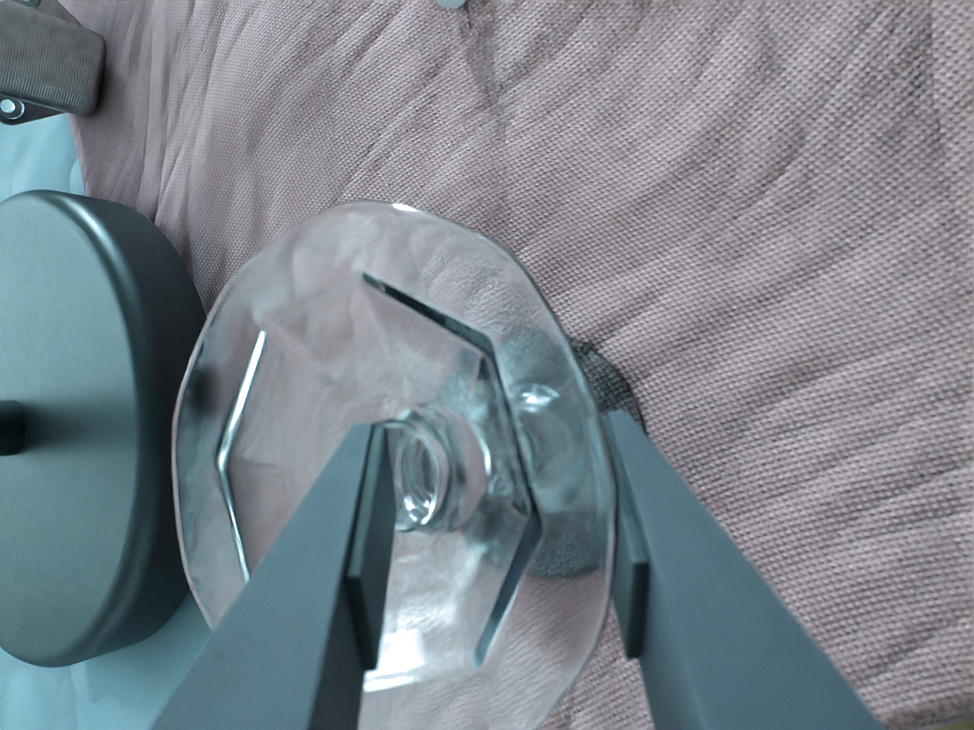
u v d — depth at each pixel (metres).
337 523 0.095
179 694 0.073
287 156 0.220
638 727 0.155
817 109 0.139
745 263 0.147
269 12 0.223
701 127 0.152
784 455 0.142
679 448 0.153
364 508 0.099
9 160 0.318
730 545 0.088
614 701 0.158
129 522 0.209
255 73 0.225
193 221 0.242
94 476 0.220
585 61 0.167
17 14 0.244
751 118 0.146
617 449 0.108
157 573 0.218
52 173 0.298
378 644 0.099
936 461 0.129
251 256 0.229
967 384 0.126
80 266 0.224
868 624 0.132
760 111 0.145
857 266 0.136
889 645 0.130
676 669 0.078
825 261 0.139
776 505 0.142
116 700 0.267
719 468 0.149
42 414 0.238
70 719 0.284
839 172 0.137
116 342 0.213
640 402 0.158
